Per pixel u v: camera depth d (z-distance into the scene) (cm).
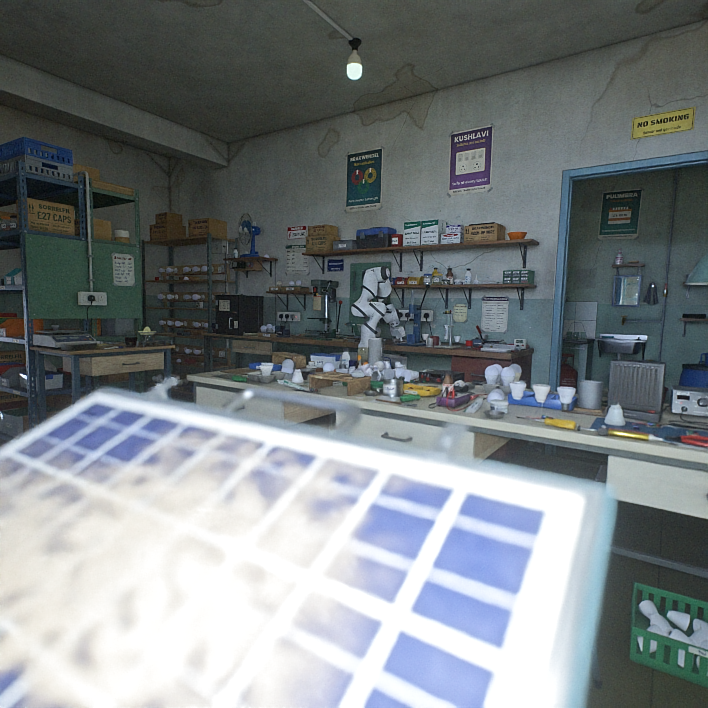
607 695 140.4
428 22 305.0
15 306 471.4
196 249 581.0
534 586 23.9
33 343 316.5
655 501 127.9
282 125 481.4
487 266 384.9
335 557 28.1
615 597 188.0
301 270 492.1
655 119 316.9
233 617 26.1
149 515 35.2
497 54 341.3
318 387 201.1
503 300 379.5
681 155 310.8
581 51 336.2
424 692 20.8
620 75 326.2
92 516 36.5
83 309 345.0
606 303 536.0
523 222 367.2
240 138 521.7
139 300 380.1
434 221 386.5
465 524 28.2
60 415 53.6
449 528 28.2
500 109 371.0
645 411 155.1
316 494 33.2
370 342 242.7
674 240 497.9
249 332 485.3
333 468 35.3
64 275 332.9
